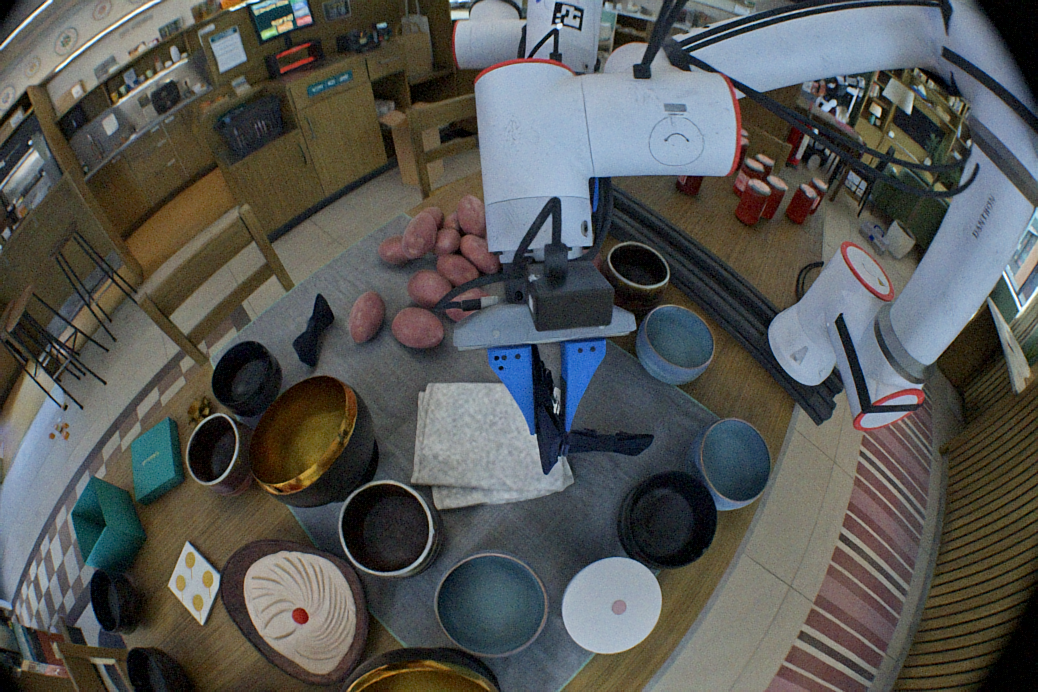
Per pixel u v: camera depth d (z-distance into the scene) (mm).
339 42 1697
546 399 302
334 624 325
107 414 1283
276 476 395
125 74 1510
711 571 368
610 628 281
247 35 1302
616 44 5198
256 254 1917
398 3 1861
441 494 440
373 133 1987
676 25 3771
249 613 318
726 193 851
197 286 736
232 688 258
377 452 478
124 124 1899
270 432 418
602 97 187
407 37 1768
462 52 389
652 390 523
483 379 543
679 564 324
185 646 278
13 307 777
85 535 281
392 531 409
